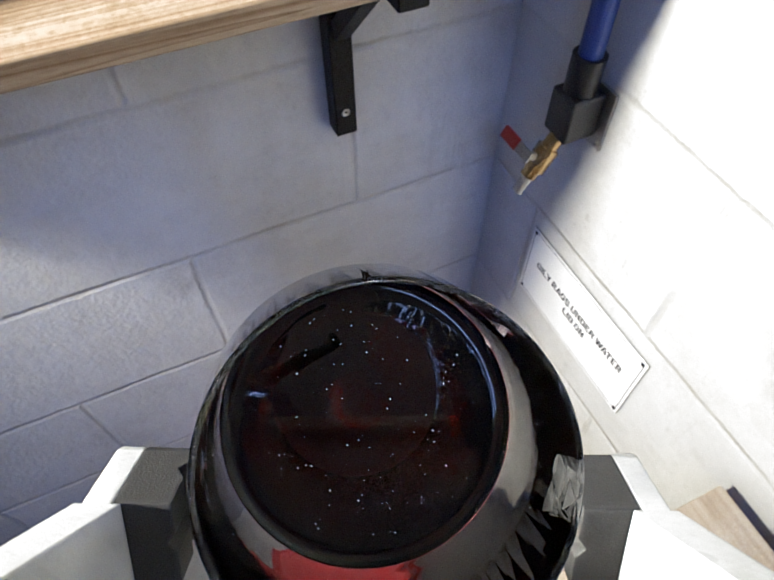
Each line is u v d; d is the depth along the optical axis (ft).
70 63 1.071
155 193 2.172
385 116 2.367
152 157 2.055
